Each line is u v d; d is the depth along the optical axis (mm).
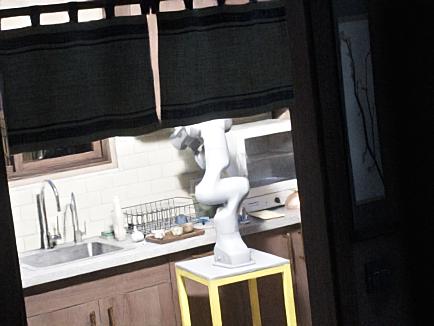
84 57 2836
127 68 2863
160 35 2927
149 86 2899
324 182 3182
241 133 6067
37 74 2766
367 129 3245
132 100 2871
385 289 3315
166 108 2947
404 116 3267
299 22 3146
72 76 2783
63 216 5908
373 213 3265
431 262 3269
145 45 2884
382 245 3303
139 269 5504
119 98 2871
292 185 6256
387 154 3300
